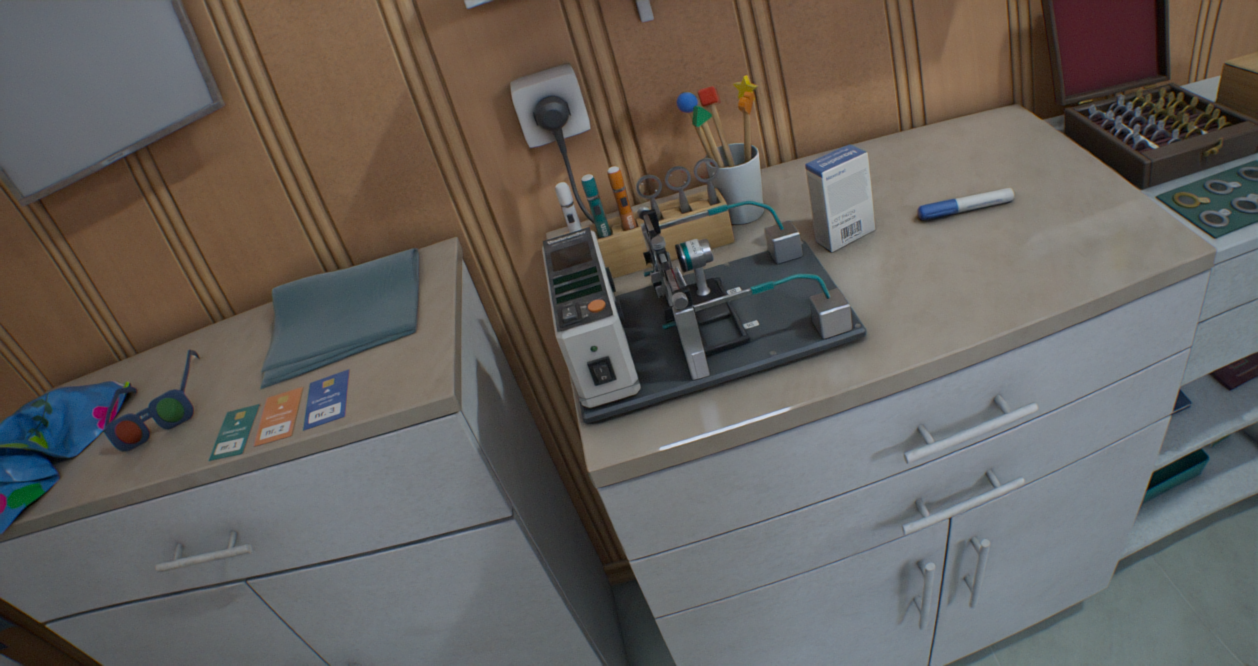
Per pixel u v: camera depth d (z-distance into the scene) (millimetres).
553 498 1222
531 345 1220
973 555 956
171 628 957
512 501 928
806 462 773
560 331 708
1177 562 1216
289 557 897
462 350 920
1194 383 1142
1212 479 1218
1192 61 1113
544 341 1219
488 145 1024
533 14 933
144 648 978
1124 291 727
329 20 882
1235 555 1187
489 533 922
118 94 820
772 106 1062
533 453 1177
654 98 1027
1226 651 1068
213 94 853
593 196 904
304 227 1041
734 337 797
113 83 811
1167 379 840
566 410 1306
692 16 969
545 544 1036
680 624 905
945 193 941
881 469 804
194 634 971
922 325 764
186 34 800
